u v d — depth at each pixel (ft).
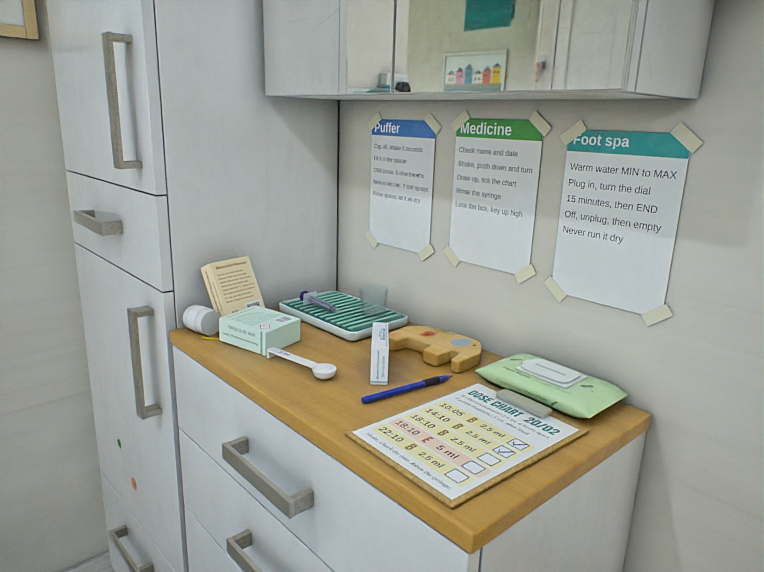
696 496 2.263
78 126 3.583
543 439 2.070
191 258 3.054
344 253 3.667
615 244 2.335
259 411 2.442
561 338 2.597
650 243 2.231
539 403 2.282
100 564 4.910
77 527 4.753
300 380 2.505
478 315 2.933
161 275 2.971
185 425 3.099
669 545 2.377
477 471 1.867
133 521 4.093
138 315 3.074
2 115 3.801
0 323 4.059
